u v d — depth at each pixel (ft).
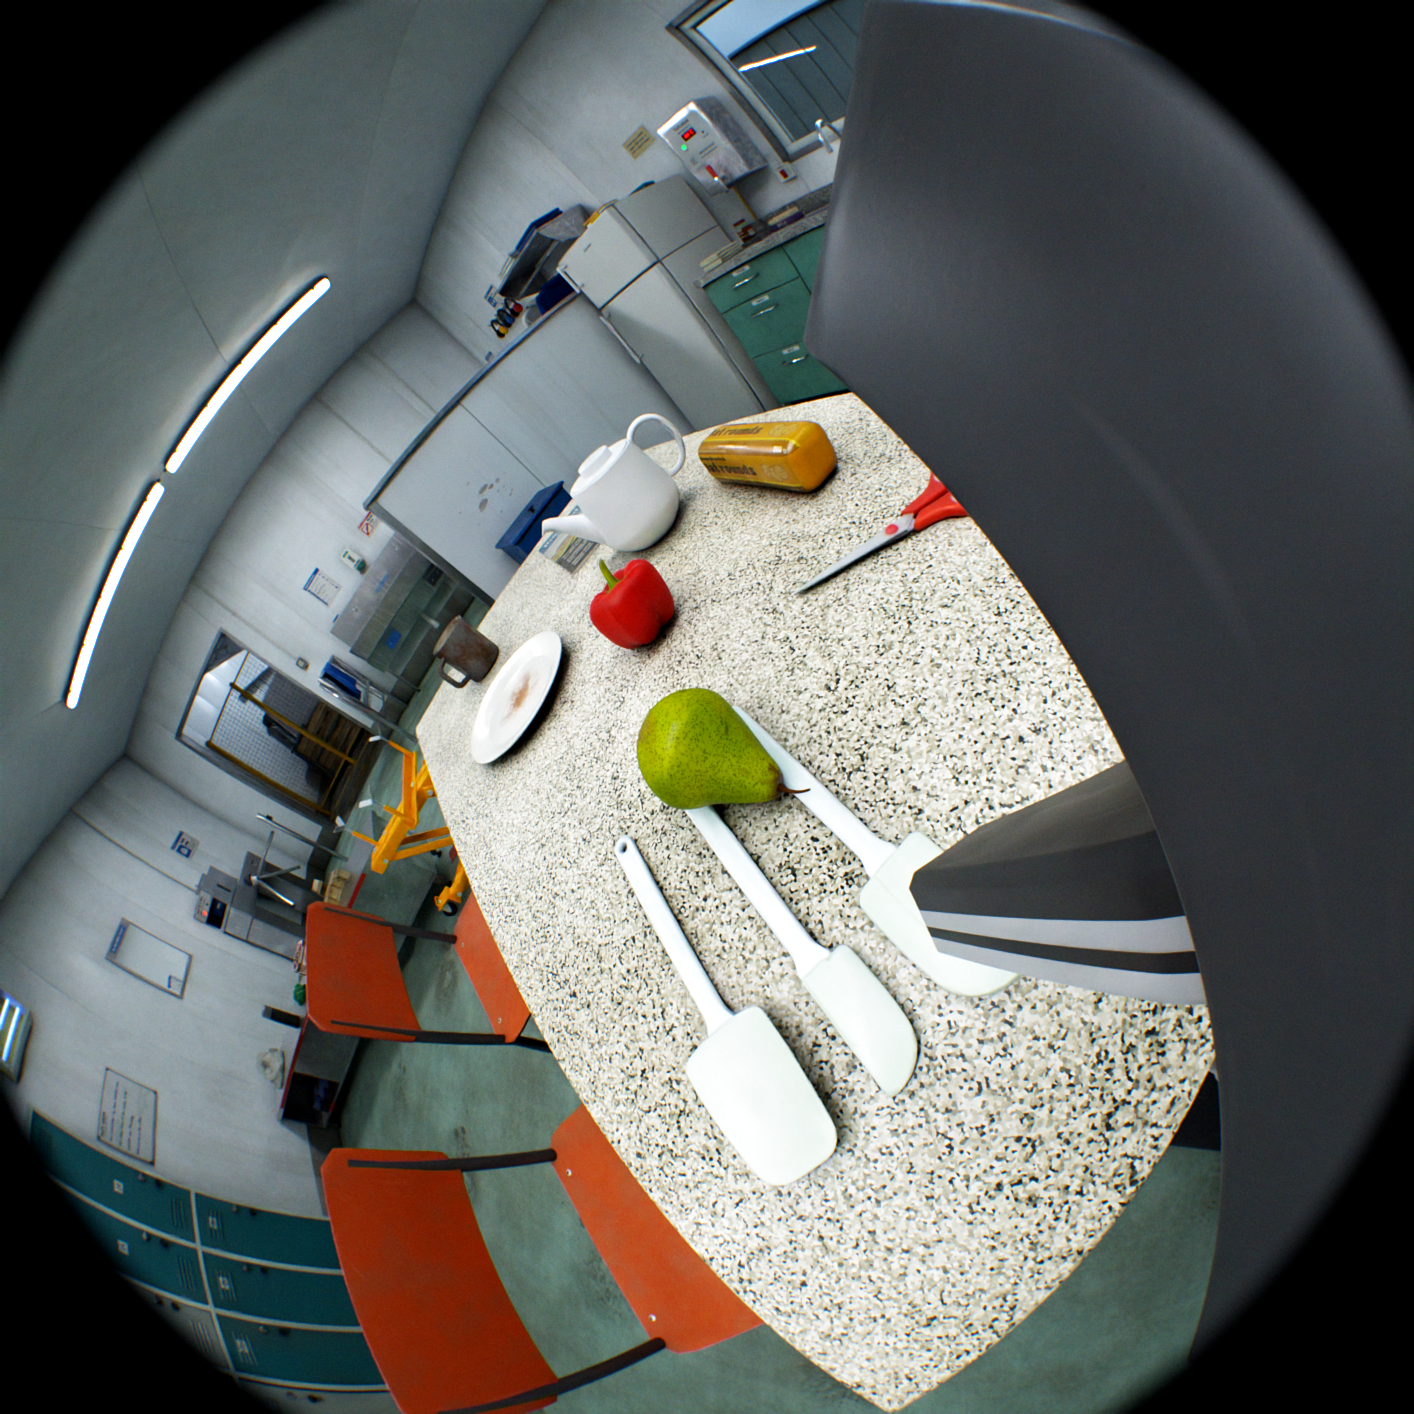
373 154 2.713
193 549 7.532
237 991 6.263
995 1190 0.371
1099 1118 0.342
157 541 5.317
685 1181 0.626
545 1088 3.663
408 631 13.045
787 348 5.637
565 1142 1.729
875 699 0.924
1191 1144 0.725
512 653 2.363
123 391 1.846
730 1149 0.626
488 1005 2.555
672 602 1.484
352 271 5.706
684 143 3.626
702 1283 1.046
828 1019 0.671
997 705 0.751
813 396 6.481
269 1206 2.708
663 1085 0.764
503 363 5.956
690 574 1.614
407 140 2.966
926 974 0.607
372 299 7.751
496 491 6.641
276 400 7.254
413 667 14.344
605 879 1.139
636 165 4.586
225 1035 5.031
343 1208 0.809
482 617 12.959
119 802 6.134
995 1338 0.192
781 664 1.135
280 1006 7.097
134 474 3.267
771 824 0.934
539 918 1.219
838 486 1.356
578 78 2.814
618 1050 0.862
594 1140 1.672
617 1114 0.777
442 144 3.768
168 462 4.118
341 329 7.633
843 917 0.750
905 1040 0.561
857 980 0.650
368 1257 0.687
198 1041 4.264
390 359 10.537
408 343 10.692
